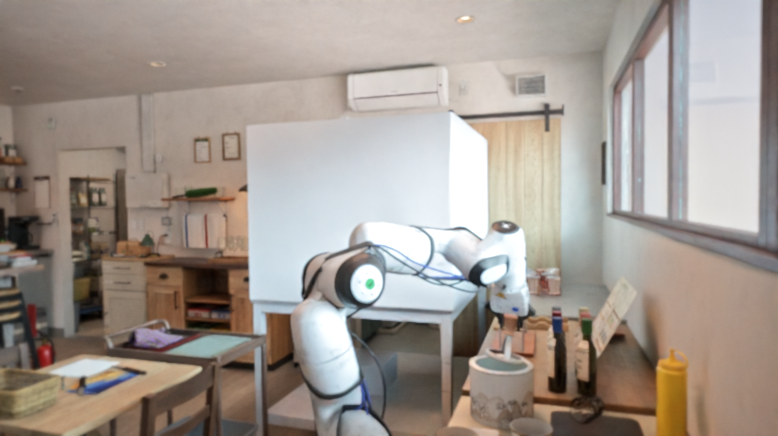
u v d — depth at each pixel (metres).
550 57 3.870
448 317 2.532
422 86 3.969
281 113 4.588
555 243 3.861
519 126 3.910
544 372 1.843
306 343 0.980
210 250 4.876
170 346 2.506
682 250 1.489
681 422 1.300
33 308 3.743
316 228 2.726
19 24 3.050
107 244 6.486
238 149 4.716
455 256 1.287
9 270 3.420
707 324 1.252
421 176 2.533
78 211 6.510
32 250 5.344
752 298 0.972
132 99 5.094
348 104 4.323
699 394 1.321
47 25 3.073
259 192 2.829
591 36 3.425
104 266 4.809
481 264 1.226
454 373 3.503
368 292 0.969
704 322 1.277
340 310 1.036
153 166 5.007
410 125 2.541
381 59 3.917
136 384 2.004
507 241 1.237
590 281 3.842
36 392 1.738
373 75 4.088
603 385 1.708
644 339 2.100
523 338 2.033
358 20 3.060
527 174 3.905
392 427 2.685
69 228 5.548
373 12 2.933
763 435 0.923
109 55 3.713
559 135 3.824
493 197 3.990
